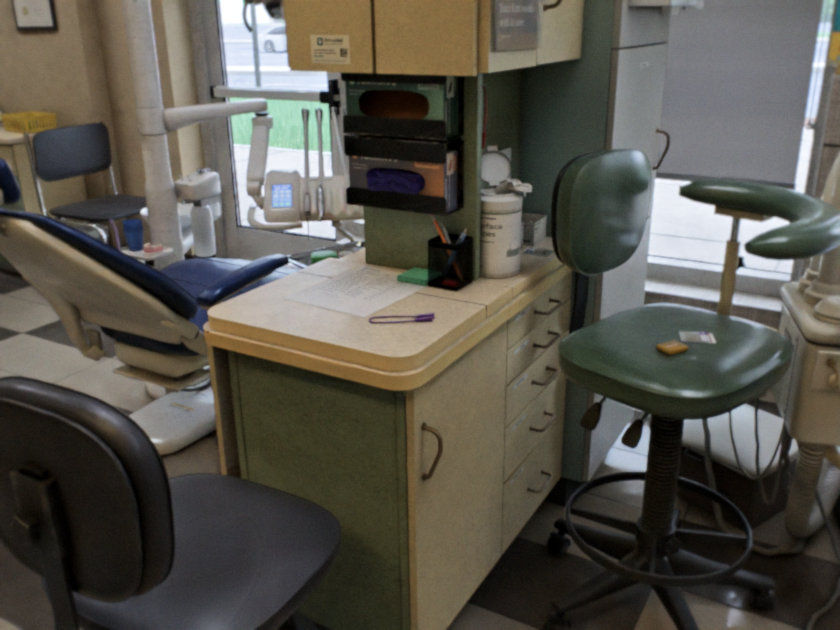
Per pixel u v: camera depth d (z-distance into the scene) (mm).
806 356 1731
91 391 3135
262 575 1293
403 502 1524
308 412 1582
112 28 4291
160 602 1237
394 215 1821
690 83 3134
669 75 3164
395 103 1721
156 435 2688
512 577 2068
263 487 1558
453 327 1507
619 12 1848
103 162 4312
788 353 1689
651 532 1886
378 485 1548
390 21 1550
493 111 1896
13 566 2133
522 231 1987
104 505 1027
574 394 2223
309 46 1663
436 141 1635
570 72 1946
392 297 1671
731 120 3100
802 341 1752
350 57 1621
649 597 1991
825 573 2068
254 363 1616
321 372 1462
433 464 1495
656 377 1555
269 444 1671
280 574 1299
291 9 1657
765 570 2082
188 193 2891
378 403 1481
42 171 3995
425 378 1414
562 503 2360
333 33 1624
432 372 1434
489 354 1702
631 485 2464
